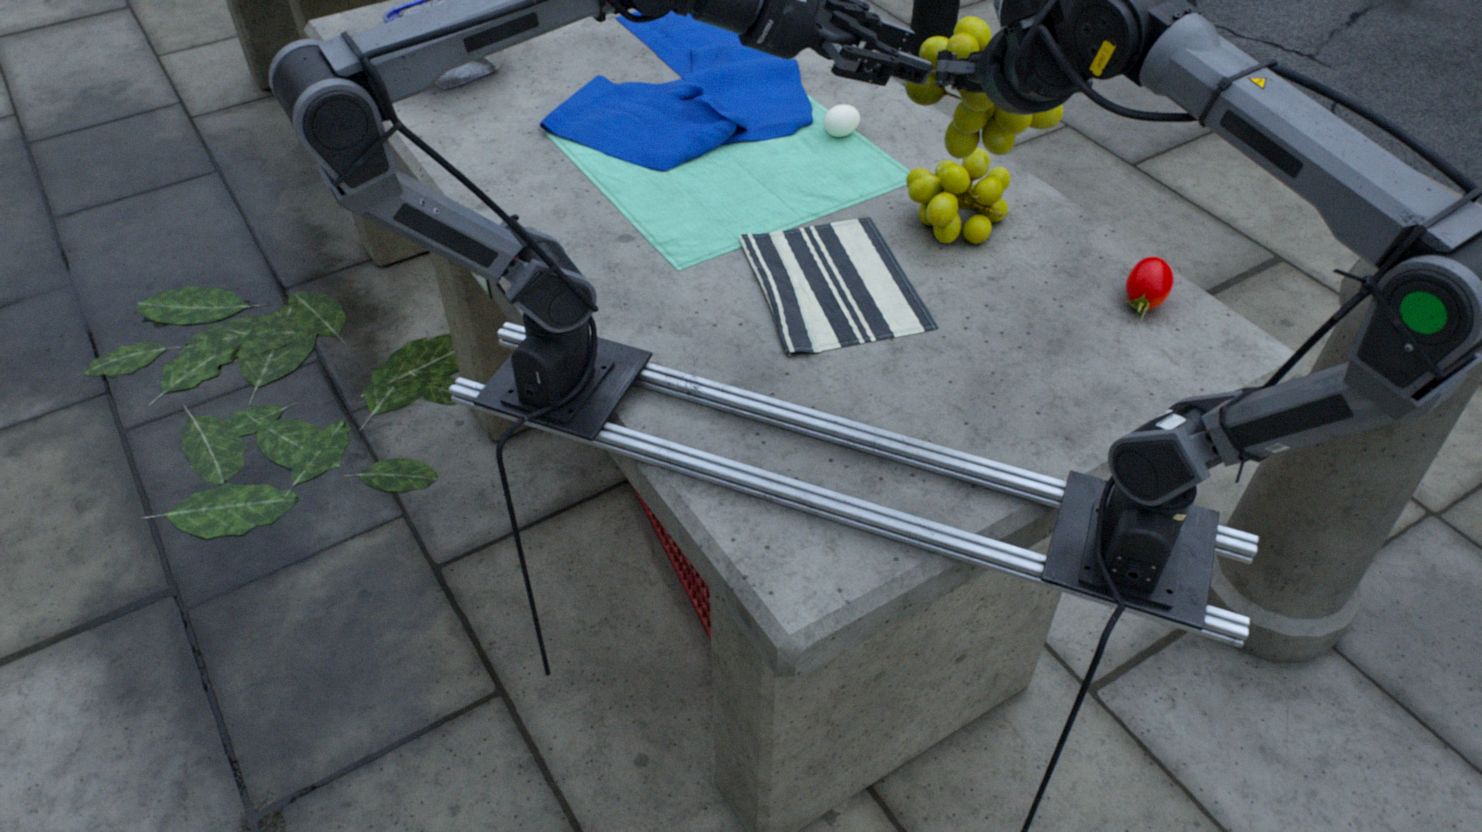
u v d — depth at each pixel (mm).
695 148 1485
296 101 807
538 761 1742
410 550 2036
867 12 1035
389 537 2057
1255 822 1670
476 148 1516
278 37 3129
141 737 1772
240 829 1666
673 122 1543
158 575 1997
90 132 3057
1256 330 1246
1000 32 893
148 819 1677
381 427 2257
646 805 1691
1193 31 726
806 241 1363
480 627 1917
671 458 1085
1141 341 1233
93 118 3109
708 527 1048
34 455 2205
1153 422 904
